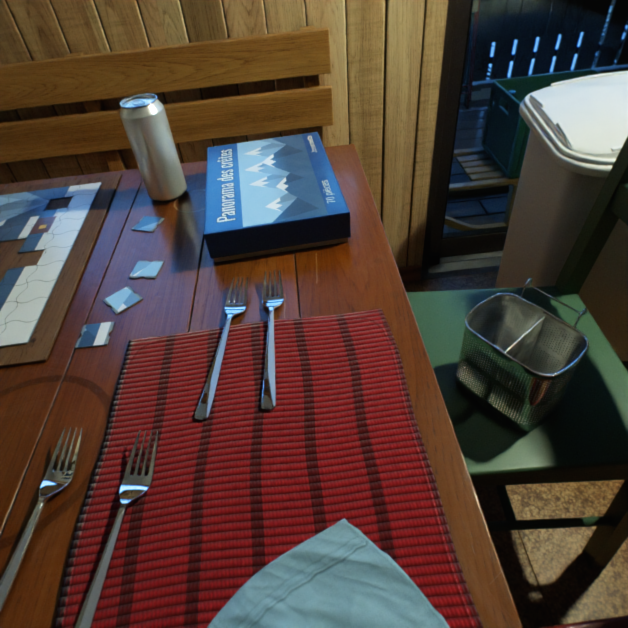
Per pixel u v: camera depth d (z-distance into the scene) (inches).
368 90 49.52
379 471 15.71
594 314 44.52
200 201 30.48
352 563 13.65
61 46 44.68
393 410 17.41
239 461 16.48
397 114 51.47
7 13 42.60
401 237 62.66
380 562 13.58
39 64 43.78
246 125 49.05
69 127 47.84
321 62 45.48
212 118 48.30
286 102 47.77
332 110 48.69
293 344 20.31
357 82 48.89
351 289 22.83
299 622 12.64
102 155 52.09
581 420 29.42
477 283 66.34
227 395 18.65
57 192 32.63
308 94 47.41
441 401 17.68
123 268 25.74
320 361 19.52
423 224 61.52
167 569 14.06
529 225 45.30
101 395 19.30
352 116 51.25
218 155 30.79
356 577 13.37
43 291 24.42
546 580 38.77
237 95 48.90
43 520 15.60
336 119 51.34
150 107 26.90
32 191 33.08
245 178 28.08
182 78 45.52
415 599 12.81
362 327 20.70
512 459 27.92
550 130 37.72
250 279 24.08
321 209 24.75
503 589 13.00
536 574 39.15
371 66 47.94
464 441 29.05
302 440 16.88
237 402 18.36
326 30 43.66
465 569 13.45
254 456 16.58
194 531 14.83
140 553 14.45
